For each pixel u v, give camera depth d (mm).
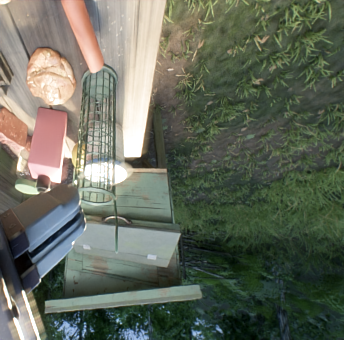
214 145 1740
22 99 429
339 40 914
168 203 886
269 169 1925
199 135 1655
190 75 1189
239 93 1243
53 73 332
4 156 2501
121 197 963
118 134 431
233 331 5152
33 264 110
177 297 945
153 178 950
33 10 268
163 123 1596
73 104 416
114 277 1120
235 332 4785
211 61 1094
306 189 2010
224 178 2228
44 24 282
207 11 898
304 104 1237
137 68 319
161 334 4795
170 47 1064
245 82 1144
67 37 293
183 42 1031
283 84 1114
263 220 3043
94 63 240
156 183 937
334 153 1546
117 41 287
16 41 312
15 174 2761
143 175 972
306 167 1732
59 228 120
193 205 3001
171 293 958
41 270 112
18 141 479
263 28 920
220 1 860
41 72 336
